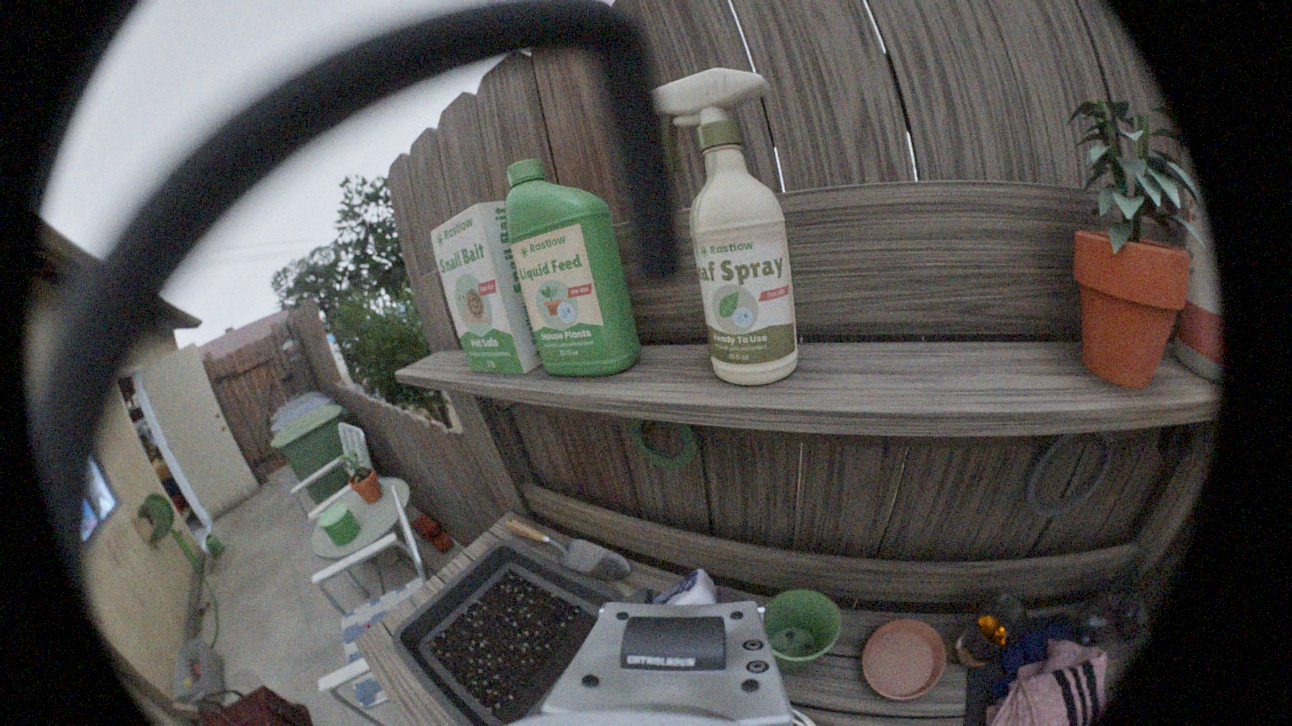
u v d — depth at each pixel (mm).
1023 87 118
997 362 165
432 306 635
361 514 1199
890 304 255
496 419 712
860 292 268
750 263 212
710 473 525
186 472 1699
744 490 502
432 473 1378
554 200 282
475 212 336
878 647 288
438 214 647
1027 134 139
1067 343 138
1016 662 130
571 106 402
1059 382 113
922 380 184
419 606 518
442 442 1117
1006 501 261
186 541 1157
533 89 419
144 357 1436
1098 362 91
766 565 452
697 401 245
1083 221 106
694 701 68
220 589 1070
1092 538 149
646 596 175
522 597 586
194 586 923
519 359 384
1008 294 181
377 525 1122
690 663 86
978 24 114
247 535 1757
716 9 259
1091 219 98
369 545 1009
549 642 479
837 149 273
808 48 237
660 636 97
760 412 219
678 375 296
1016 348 169
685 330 382
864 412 179
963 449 291
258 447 2755
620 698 72
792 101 275
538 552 655
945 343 219
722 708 63
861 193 235
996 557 278
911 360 213
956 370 179
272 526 1927
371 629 445
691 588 182
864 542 413
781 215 213
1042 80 97
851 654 300
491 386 383
